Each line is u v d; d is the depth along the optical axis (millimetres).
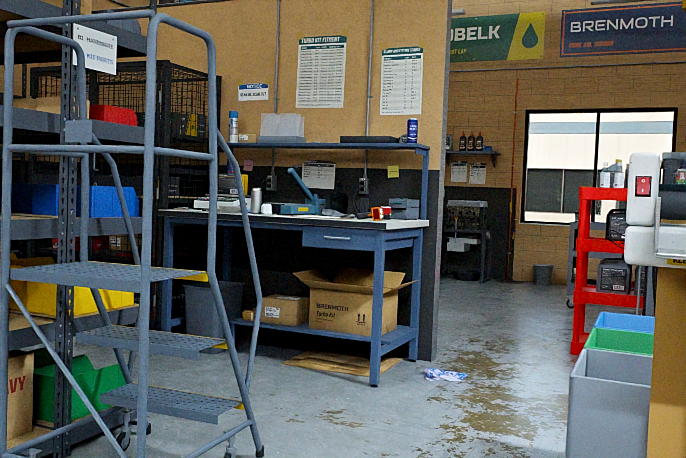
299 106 4653
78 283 2024
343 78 4512
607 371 1929
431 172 4276
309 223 3772
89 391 2741
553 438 2986
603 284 4703
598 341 2290
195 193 4987
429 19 4260
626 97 8347
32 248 4910
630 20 8298
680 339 1467
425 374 3988
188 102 5042
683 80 8083
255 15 4786
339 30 4519
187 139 4619
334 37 4533
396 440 2886
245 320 4291
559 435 3028
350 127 4501
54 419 2513
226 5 4884
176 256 4748
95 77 4575
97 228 2661
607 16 8409
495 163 9031
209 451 2683
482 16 9058
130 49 2959
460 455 2745
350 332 4012
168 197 4480
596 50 8473
